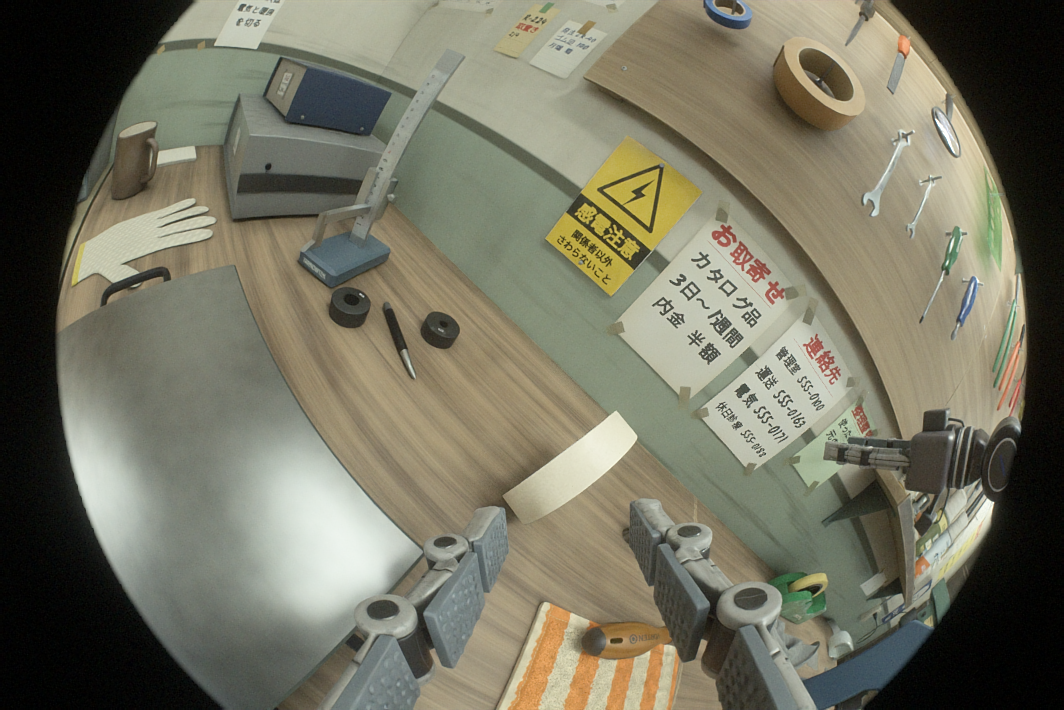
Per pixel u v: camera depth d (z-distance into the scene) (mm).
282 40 171
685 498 370
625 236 341
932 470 74
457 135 391
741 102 215
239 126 185
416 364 262
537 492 163
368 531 108
